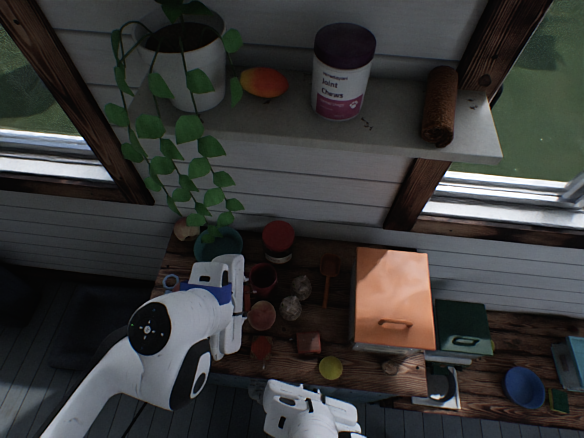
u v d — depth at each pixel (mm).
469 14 510
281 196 978
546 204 963
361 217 1026
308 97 581
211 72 501
